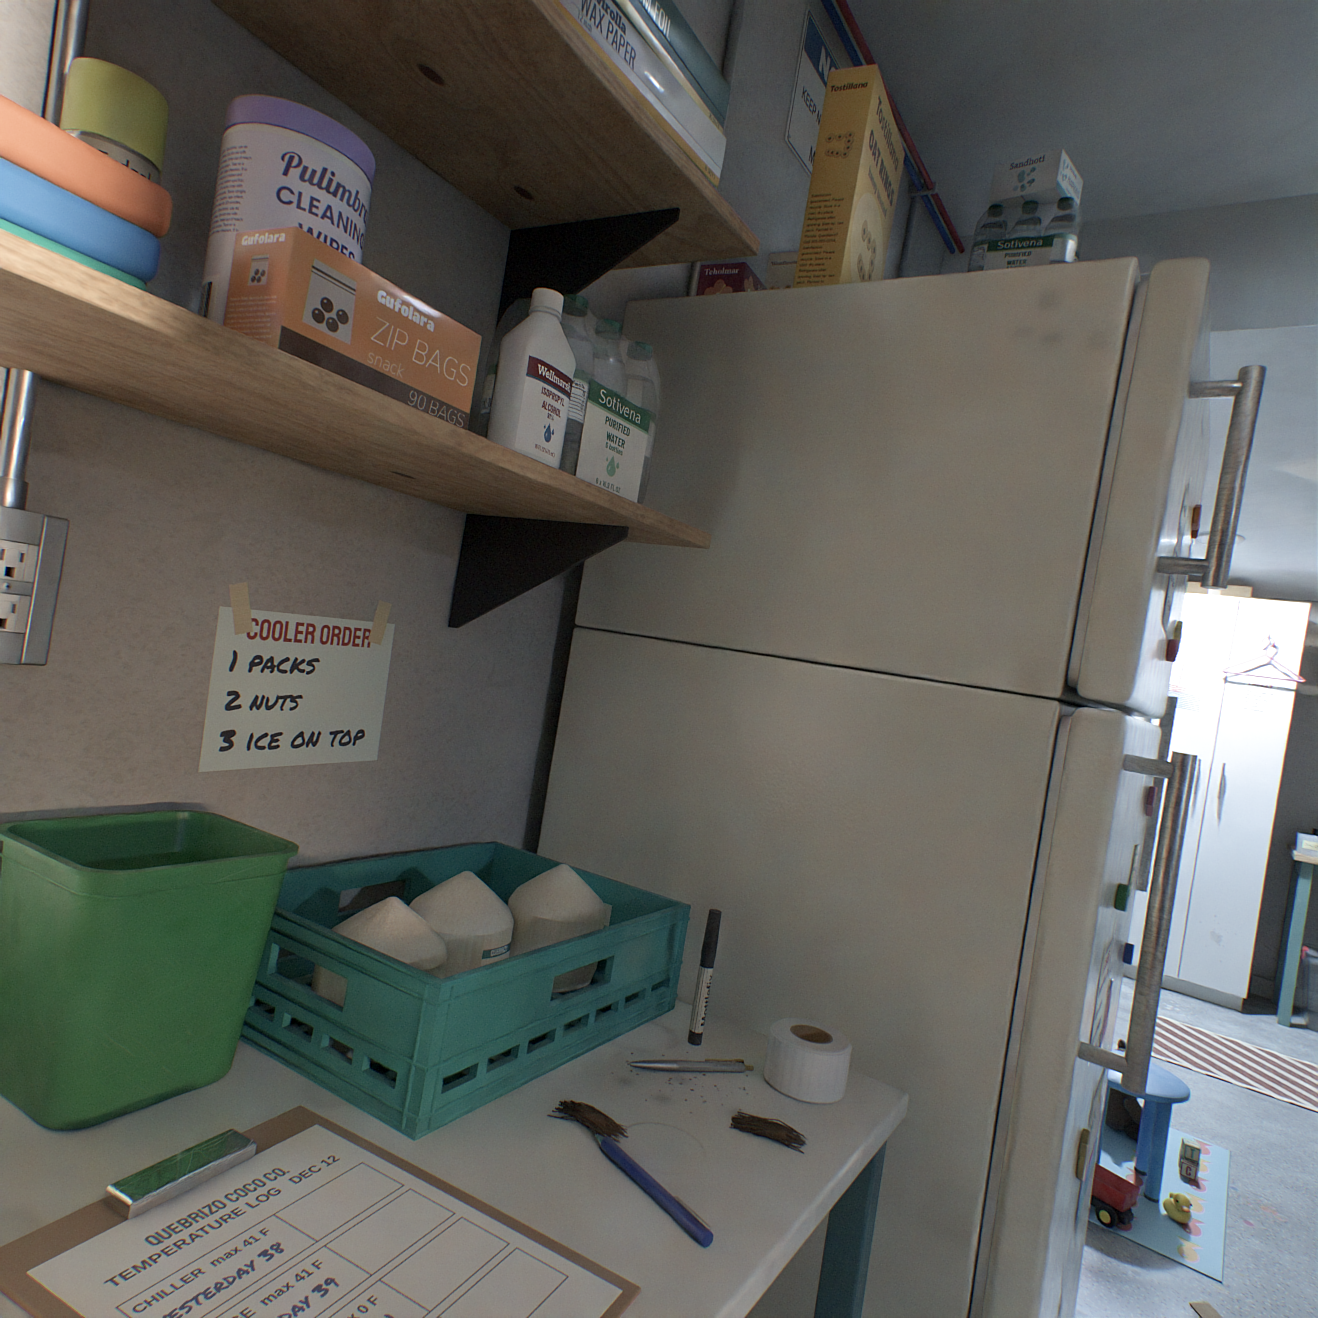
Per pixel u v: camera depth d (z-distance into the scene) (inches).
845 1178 30.49
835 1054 34.57
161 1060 27.47
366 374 25.50
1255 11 64.42
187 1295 20.56
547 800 50.34
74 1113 25.79
